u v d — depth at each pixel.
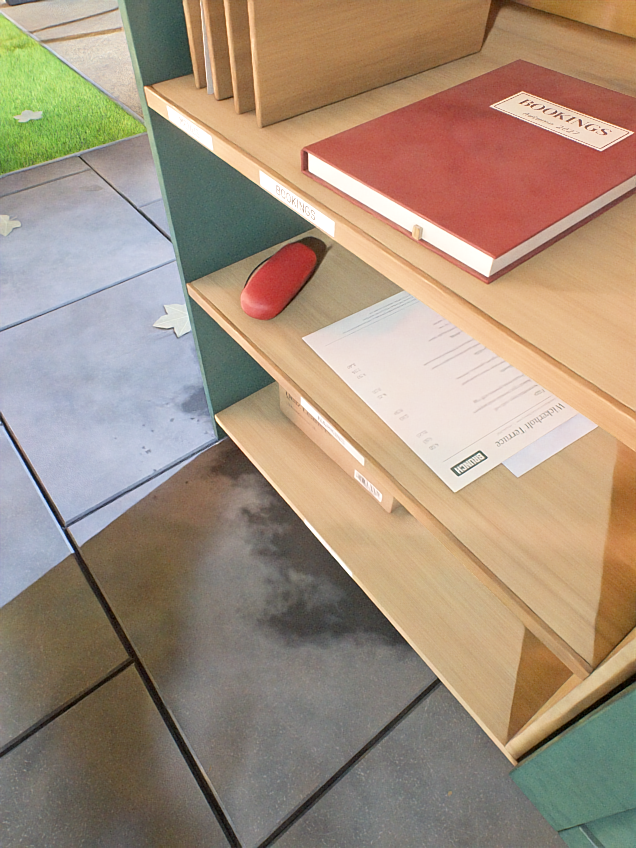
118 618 0.943
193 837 0.760
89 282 1.507
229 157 0.572
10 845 0.758
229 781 0.798
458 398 0.704
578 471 0.637
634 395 0.353
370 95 0.634
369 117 0.600
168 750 0.821
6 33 2.661
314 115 0.604
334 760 0.813
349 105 0.619
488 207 0.445
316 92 0.598
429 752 0.819
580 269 0.433
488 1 0.669
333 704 0.858
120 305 1.448
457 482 0.626
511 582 0.556
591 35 0.738
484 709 0.761
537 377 0.383
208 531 1.040
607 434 0.670
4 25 2.740
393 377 0.727
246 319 0.803
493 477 0.632
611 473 0.635
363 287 0.847
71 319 1.414
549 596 0.547
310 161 0.517
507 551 0.576
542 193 0.457
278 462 1.014
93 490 1.098
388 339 0.772
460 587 0.866
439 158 0.494
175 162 0.728
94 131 2.064
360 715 0.848
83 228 1.667
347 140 0.517
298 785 0.794
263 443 1.041
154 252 1.593
